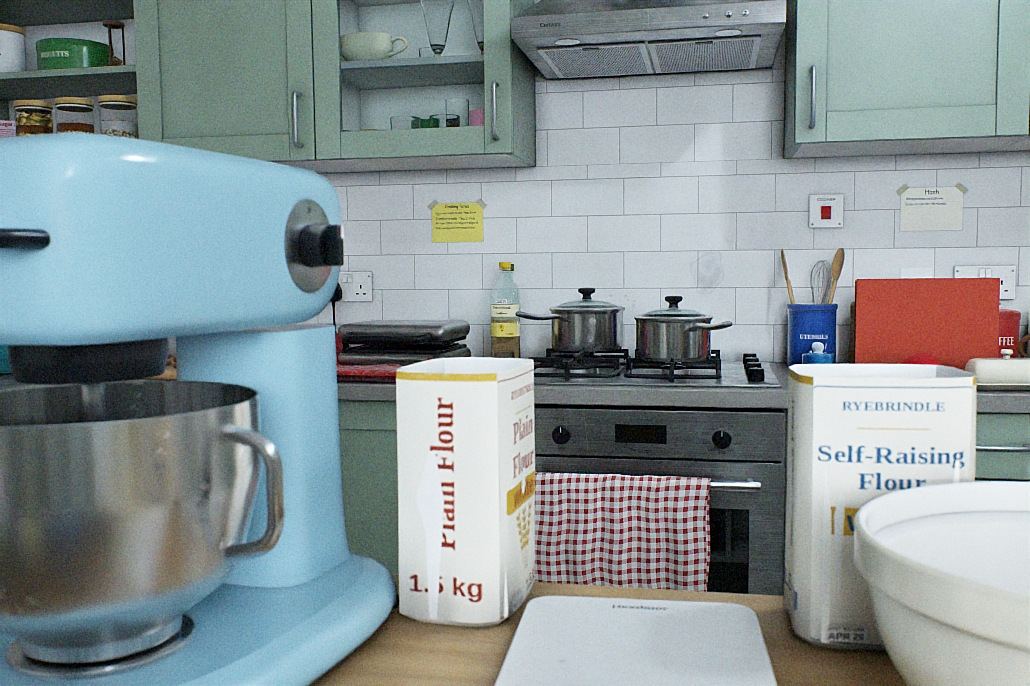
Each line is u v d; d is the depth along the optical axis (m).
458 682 0.621
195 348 0.714
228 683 0.549
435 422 0.709
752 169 2.520
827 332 2.379
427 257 2.717
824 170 2.484
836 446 0.655
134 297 0.539
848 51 2.161
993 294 2.200
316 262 0.695
